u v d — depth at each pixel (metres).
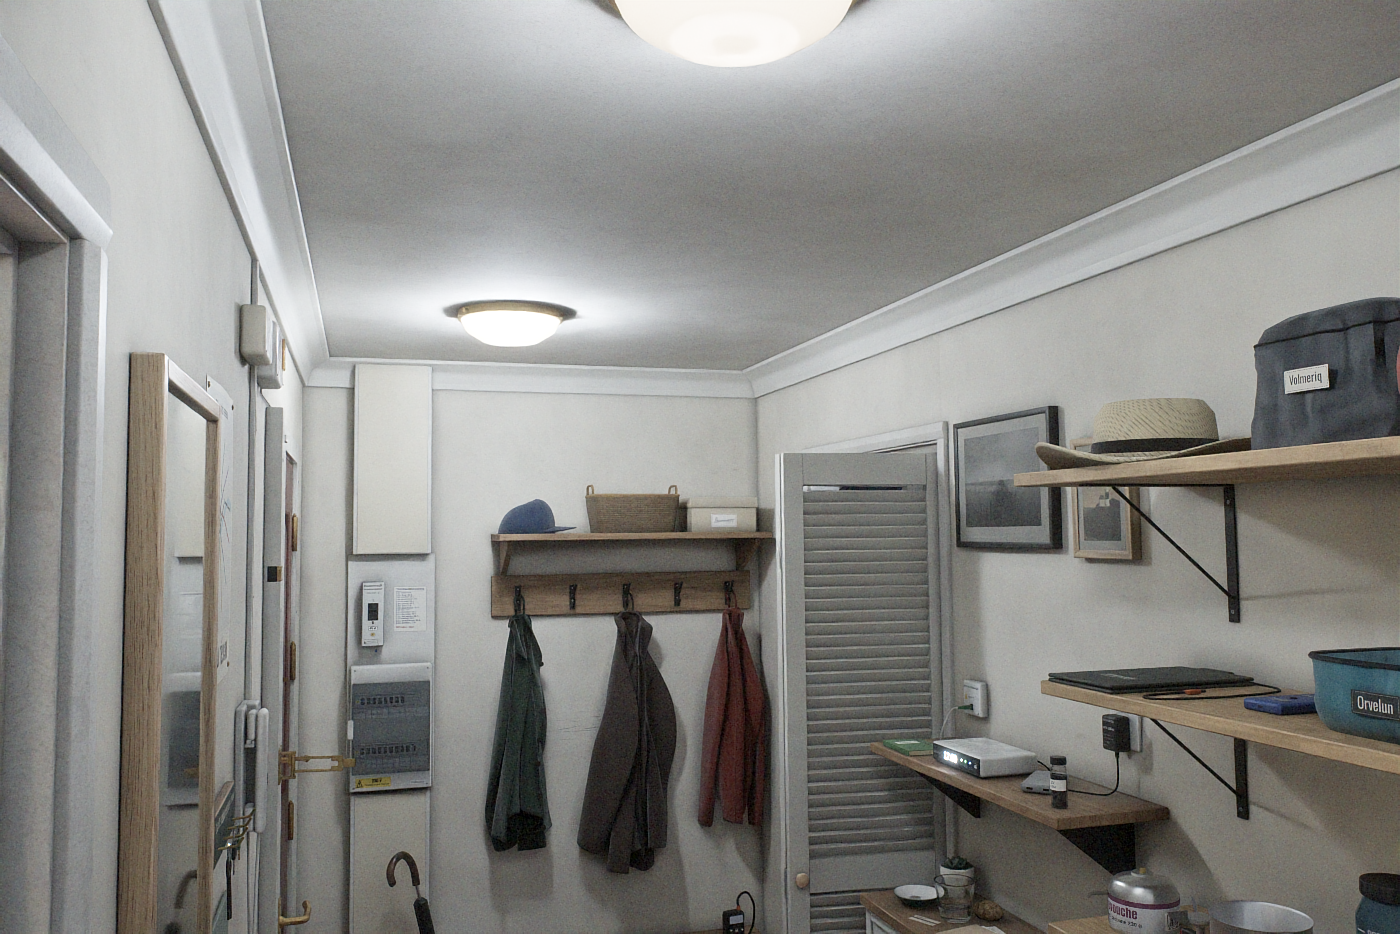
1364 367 1.380
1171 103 1.578
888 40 1.366
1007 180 1.916
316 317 2.961
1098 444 1.767
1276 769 1.793
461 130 1.653
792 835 2.730
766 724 4.061
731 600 4.098
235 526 1.826
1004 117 1.624
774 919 3.964
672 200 2.010
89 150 0.846
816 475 2.803
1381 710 1.305
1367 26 1.342
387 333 3.285
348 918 3.671
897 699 2.812
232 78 1.385
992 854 2.598
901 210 2.087
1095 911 2.232
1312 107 1.598
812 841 2.752
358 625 3.722
